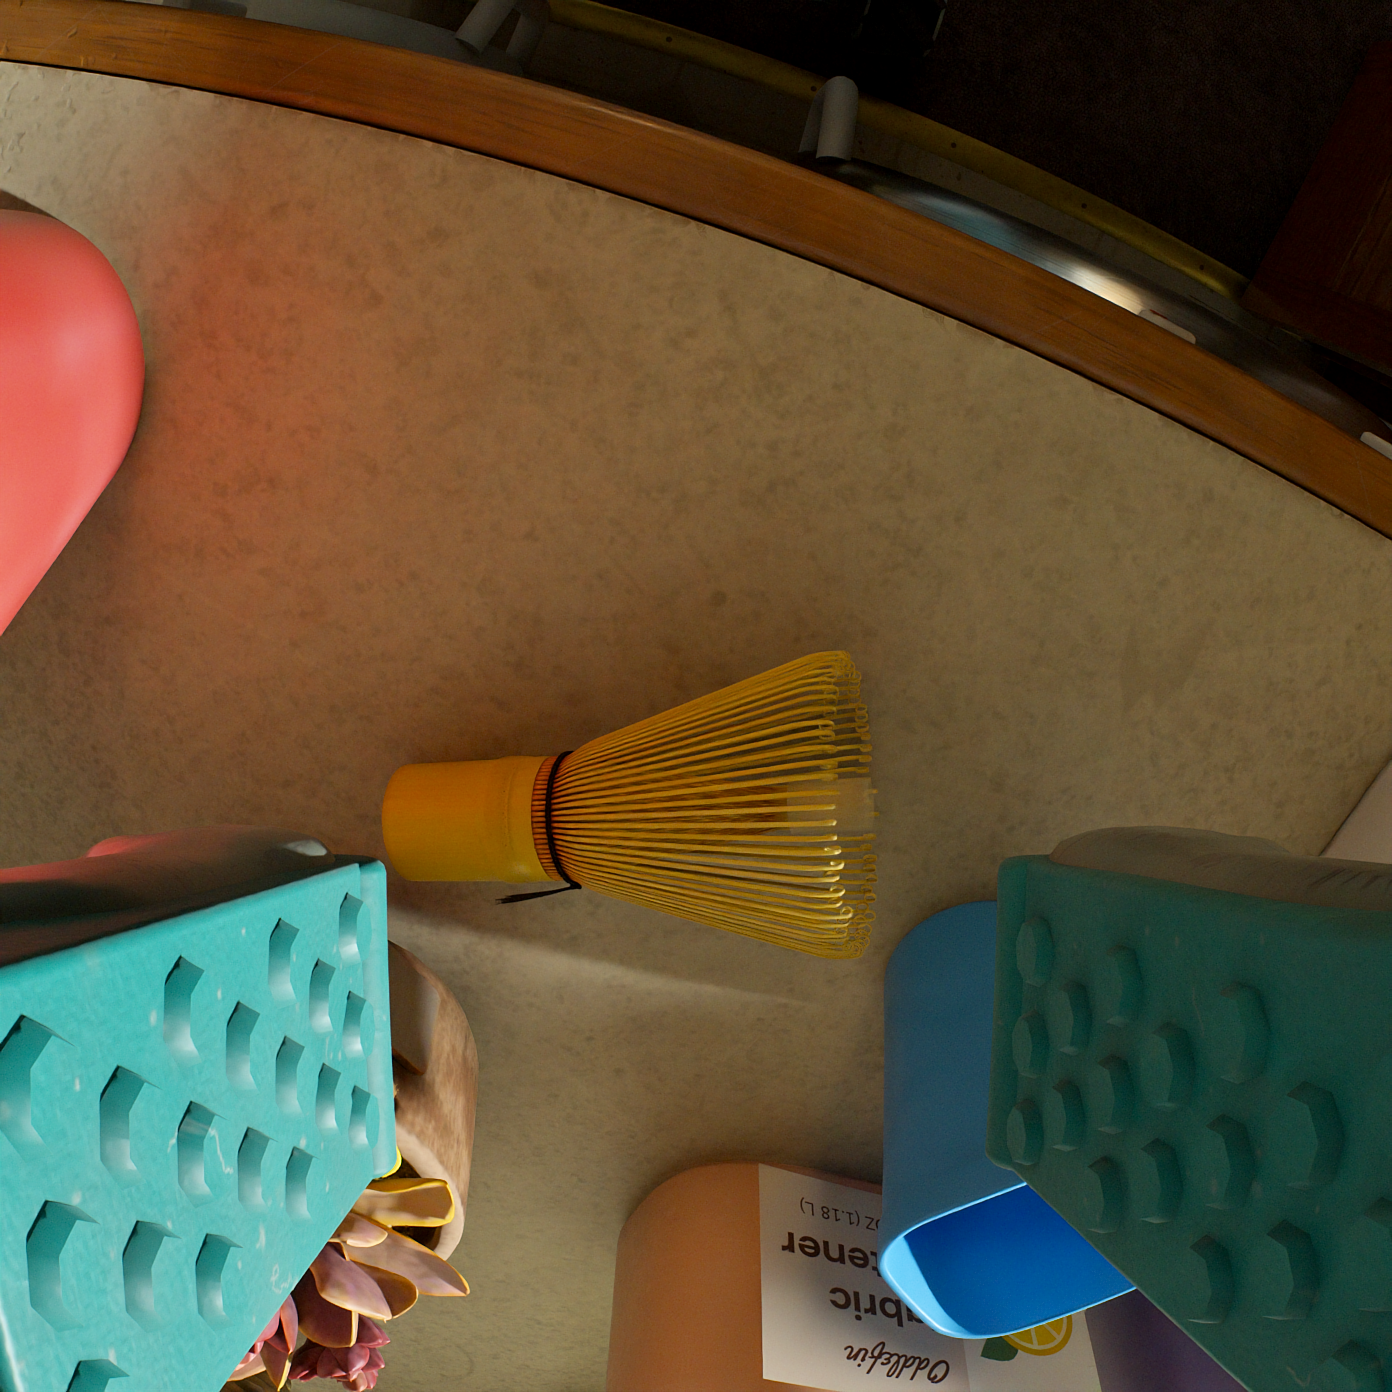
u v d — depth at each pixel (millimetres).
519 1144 333
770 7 922
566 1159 336
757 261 210
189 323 215
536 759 245
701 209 205
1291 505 229
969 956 257
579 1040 309
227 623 249
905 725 258
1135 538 235
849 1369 261
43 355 163
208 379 221
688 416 225
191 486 233
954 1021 241
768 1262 285
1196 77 926
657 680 254
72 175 197
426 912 288
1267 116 938
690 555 240
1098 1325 361
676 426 226
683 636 249
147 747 266
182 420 225
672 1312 281
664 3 922
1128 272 452
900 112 966
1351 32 877
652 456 229
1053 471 228
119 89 189
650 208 205
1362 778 264
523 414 225
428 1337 403
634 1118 325
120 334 201
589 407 225
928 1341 280
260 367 220
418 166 200
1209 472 227
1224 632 245
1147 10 897
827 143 531
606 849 224
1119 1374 333
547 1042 310
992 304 212
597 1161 336
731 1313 275
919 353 218
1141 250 1019
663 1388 259
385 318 215
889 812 270
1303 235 929
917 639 248
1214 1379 294
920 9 832
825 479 231
